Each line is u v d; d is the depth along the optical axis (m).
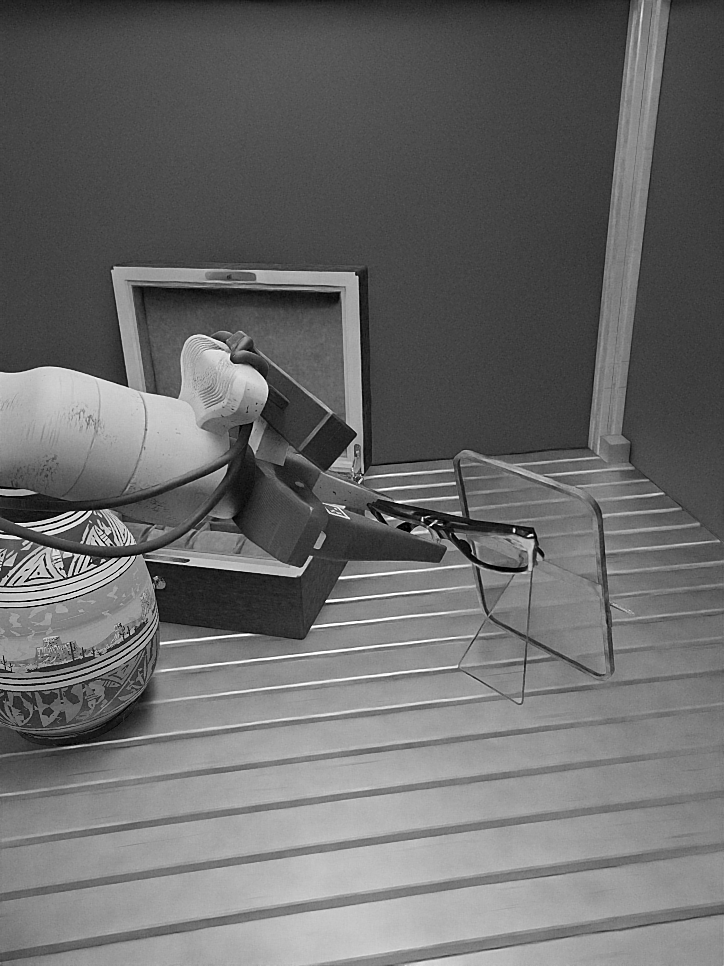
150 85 1.123
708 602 0.987
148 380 1.180
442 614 0.980
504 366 1.358
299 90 1.153
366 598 1.016
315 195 1.209
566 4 1.162
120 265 1.114
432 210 1.243
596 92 1.213
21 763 0.772
